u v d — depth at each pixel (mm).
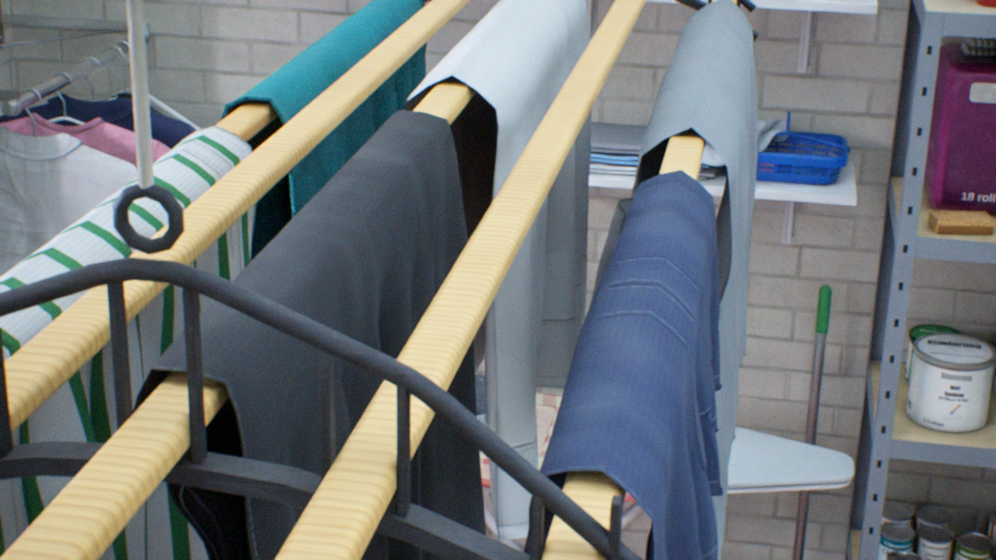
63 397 818
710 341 956
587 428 670
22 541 511
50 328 700
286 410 678
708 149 3189
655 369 738
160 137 3266
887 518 3492
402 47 1239
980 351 3186
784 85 3339
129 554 927
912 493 3619
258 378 647
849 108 3332
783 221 3444
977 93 3022
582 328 819
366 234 806
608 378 716
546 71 1276
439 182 955
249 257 1092
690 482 750
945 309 3450
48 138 3001
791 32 3297
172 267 575
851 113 3335
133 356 903
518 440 1211
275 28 3491
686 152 1086
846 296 3480
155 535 1003
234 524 765
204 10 3505
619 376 716
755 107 1505
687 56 1360
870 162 3365
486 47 1172
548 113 1064
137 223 928
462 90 1077
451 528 598
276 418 663
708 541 827
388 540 894
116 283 581
